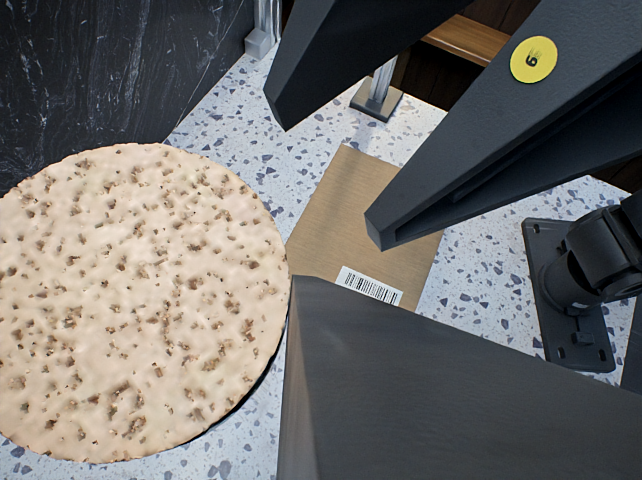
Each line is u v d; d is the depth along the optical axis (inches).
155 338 3.29
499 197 3.65
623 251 16.41
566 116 3.43
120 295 3.37
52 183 3.68
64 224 3.52
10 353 3.15
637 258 15.97
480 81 2.84
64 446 2.98
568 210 24.03
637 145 3.60
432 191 3.11
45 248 3.44
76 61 16.28
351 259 21.38
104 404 3.10
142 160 3.78
